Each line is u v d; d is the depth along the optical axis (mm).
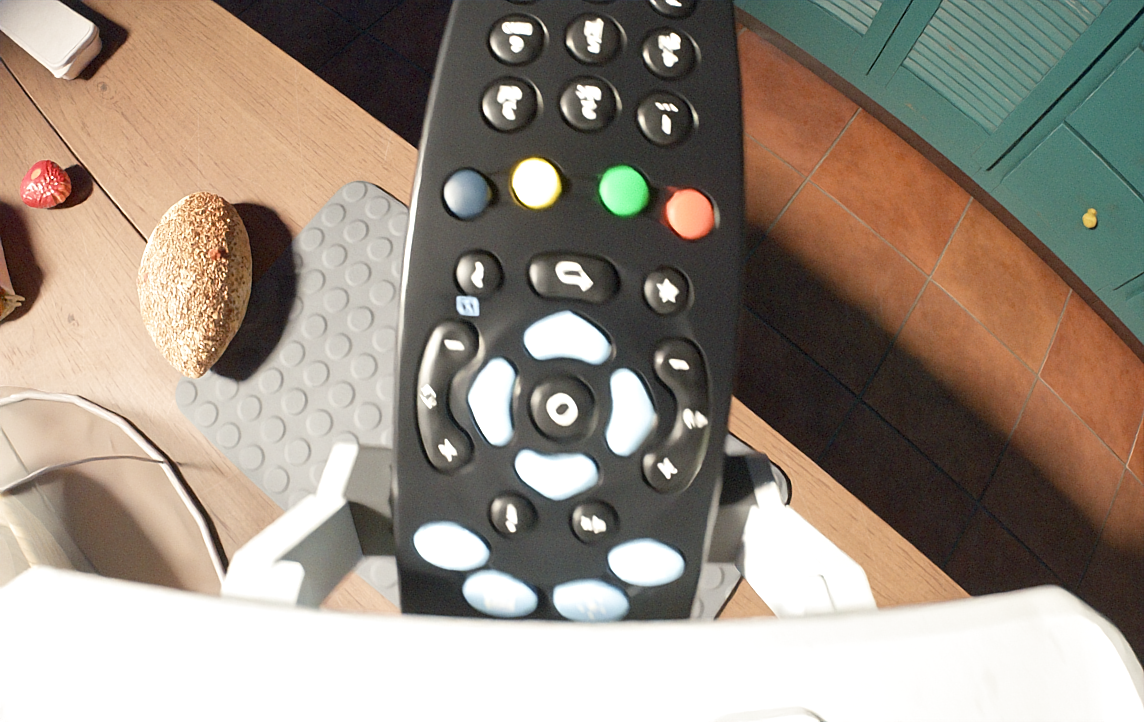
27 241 423
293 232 432
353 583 370
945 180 1361
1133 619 1084
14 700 70
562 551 120
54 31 451
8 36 488
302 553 114
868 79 1311
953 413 1202
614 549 121
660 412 118
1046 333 1266
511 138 113
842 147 1367
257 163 447
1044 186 1144
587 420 117
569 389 116
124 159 446
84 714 72
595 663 87
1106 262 1141
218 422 389
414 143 1317
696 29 112
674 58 112
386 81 1361
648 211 115
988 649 86
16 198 434
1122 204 1017
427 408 117
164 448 386
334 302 415
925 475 1164
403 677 84
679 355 116
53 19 455
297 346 406
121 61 475
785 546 118
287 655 85
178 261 366
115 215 432
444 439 117
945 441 1185
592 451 118
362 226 431
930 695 81
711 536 129
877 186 1343
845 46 1261
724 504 125
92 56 467
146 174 442
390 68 1372
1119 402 1228
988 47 1022
